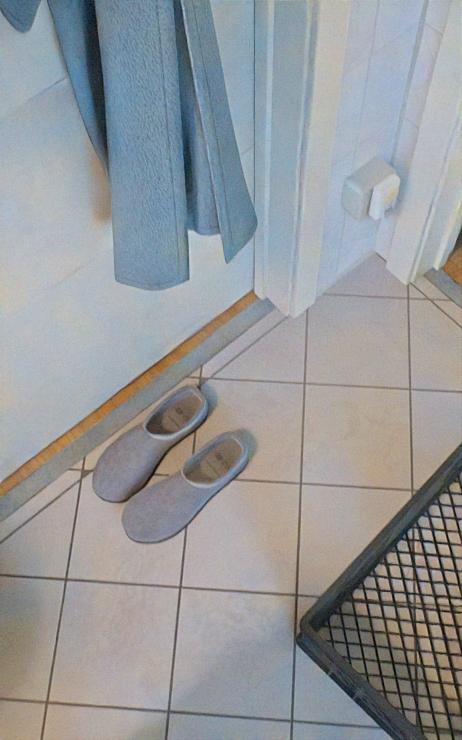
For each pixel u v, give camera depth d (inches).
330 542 62.08
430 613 59.73
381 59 51.56
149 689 58.05
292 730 56.74
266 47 47.21
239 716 57.20
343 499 63.45
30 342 53.84
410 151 60.42
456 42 49.66
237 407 66.90
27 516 63.53
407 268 69.28
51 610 60.51
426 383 67.36
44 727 57.23
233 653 58.92
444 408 66.40
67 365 58.99
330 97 49.42
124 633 59.69
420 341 68.98
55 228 47.56
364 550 54.95
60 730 57.08
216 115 37.81
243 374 68.13
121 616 60.20
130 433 63.41
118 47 33.69
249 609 60.18
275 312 70.50
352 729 56.62
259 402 67.03
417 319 69.87
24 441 62.41
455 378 67.48
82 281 53.05
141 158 38.57
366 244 71.18
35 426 61.96
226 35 46.02
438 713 56.61
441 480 59.58
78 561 61.97
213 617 60.00
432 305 70.39
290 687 57.87
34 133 41.34
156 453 63.24
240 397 67.26
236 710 57.33
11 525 63.27
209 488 61.74
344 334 69.45
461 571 60.62
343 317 70.13
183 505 61.12
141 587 61.04
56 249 48.96
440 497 63.32
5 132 40.01
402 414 66.27
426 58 53.32
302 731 56.65
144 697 57.84
